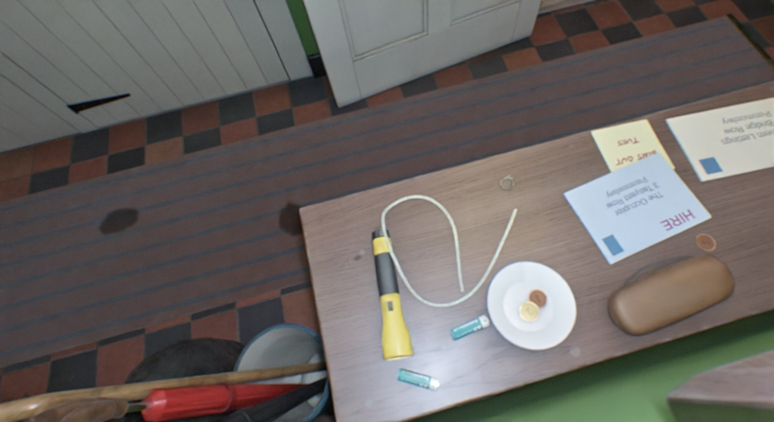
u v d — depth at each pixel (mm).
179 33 1416
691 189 584
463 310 531
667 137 621
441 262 559
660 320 480
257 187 1534
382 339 498
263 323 1325
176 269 1415
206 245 1447
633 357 770
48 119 1587
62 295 1399
